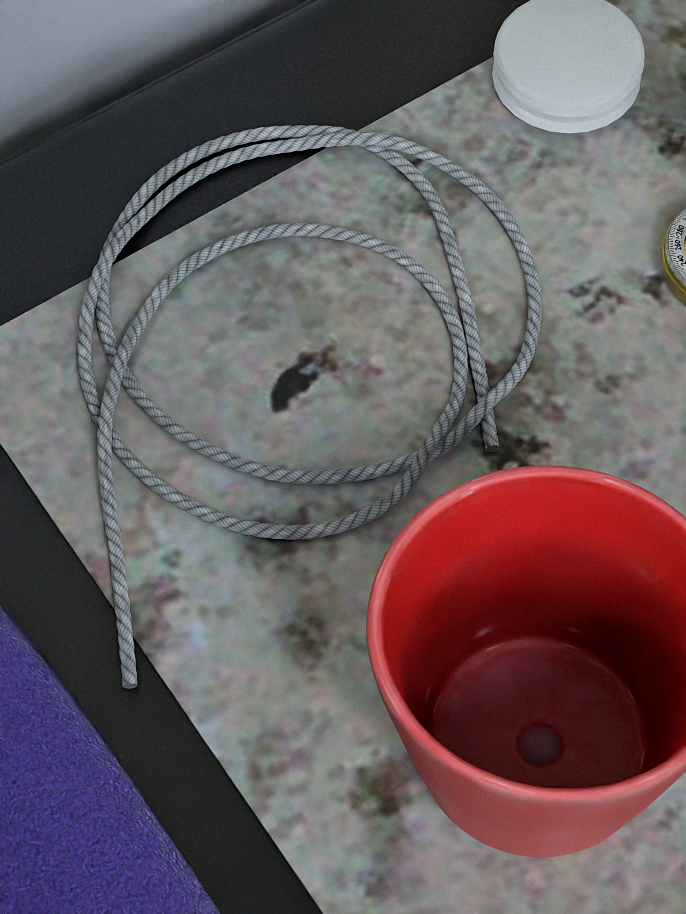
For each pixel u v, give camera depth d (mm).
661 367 738
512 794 559
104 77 868
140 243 772
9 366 743
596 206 774
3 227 777
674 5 823
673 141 788
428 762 577
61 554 707
